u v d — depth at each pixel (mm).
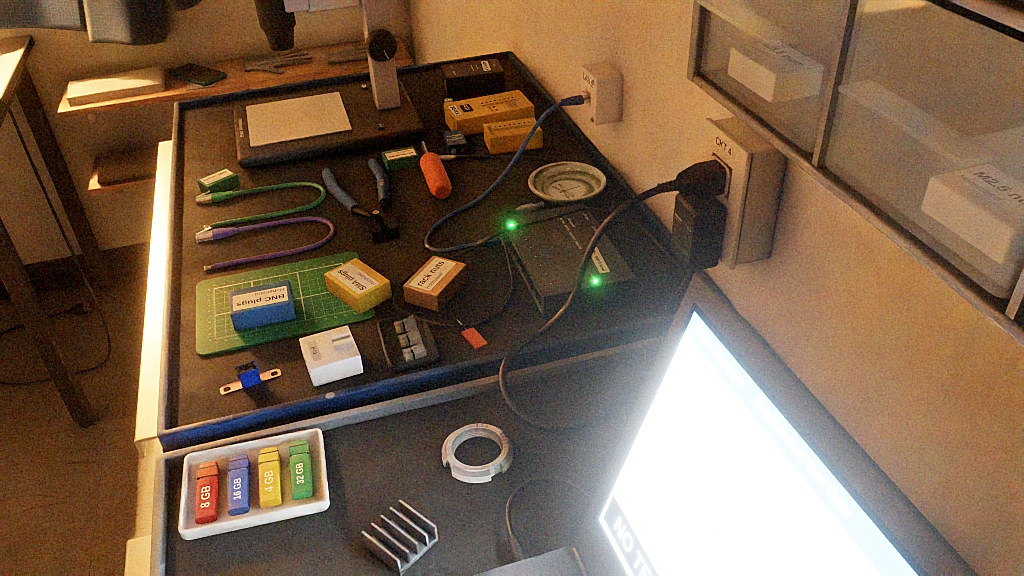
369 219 980
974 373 533
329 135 1149
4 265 1726
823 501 378
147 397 816
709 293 461
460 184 1069
